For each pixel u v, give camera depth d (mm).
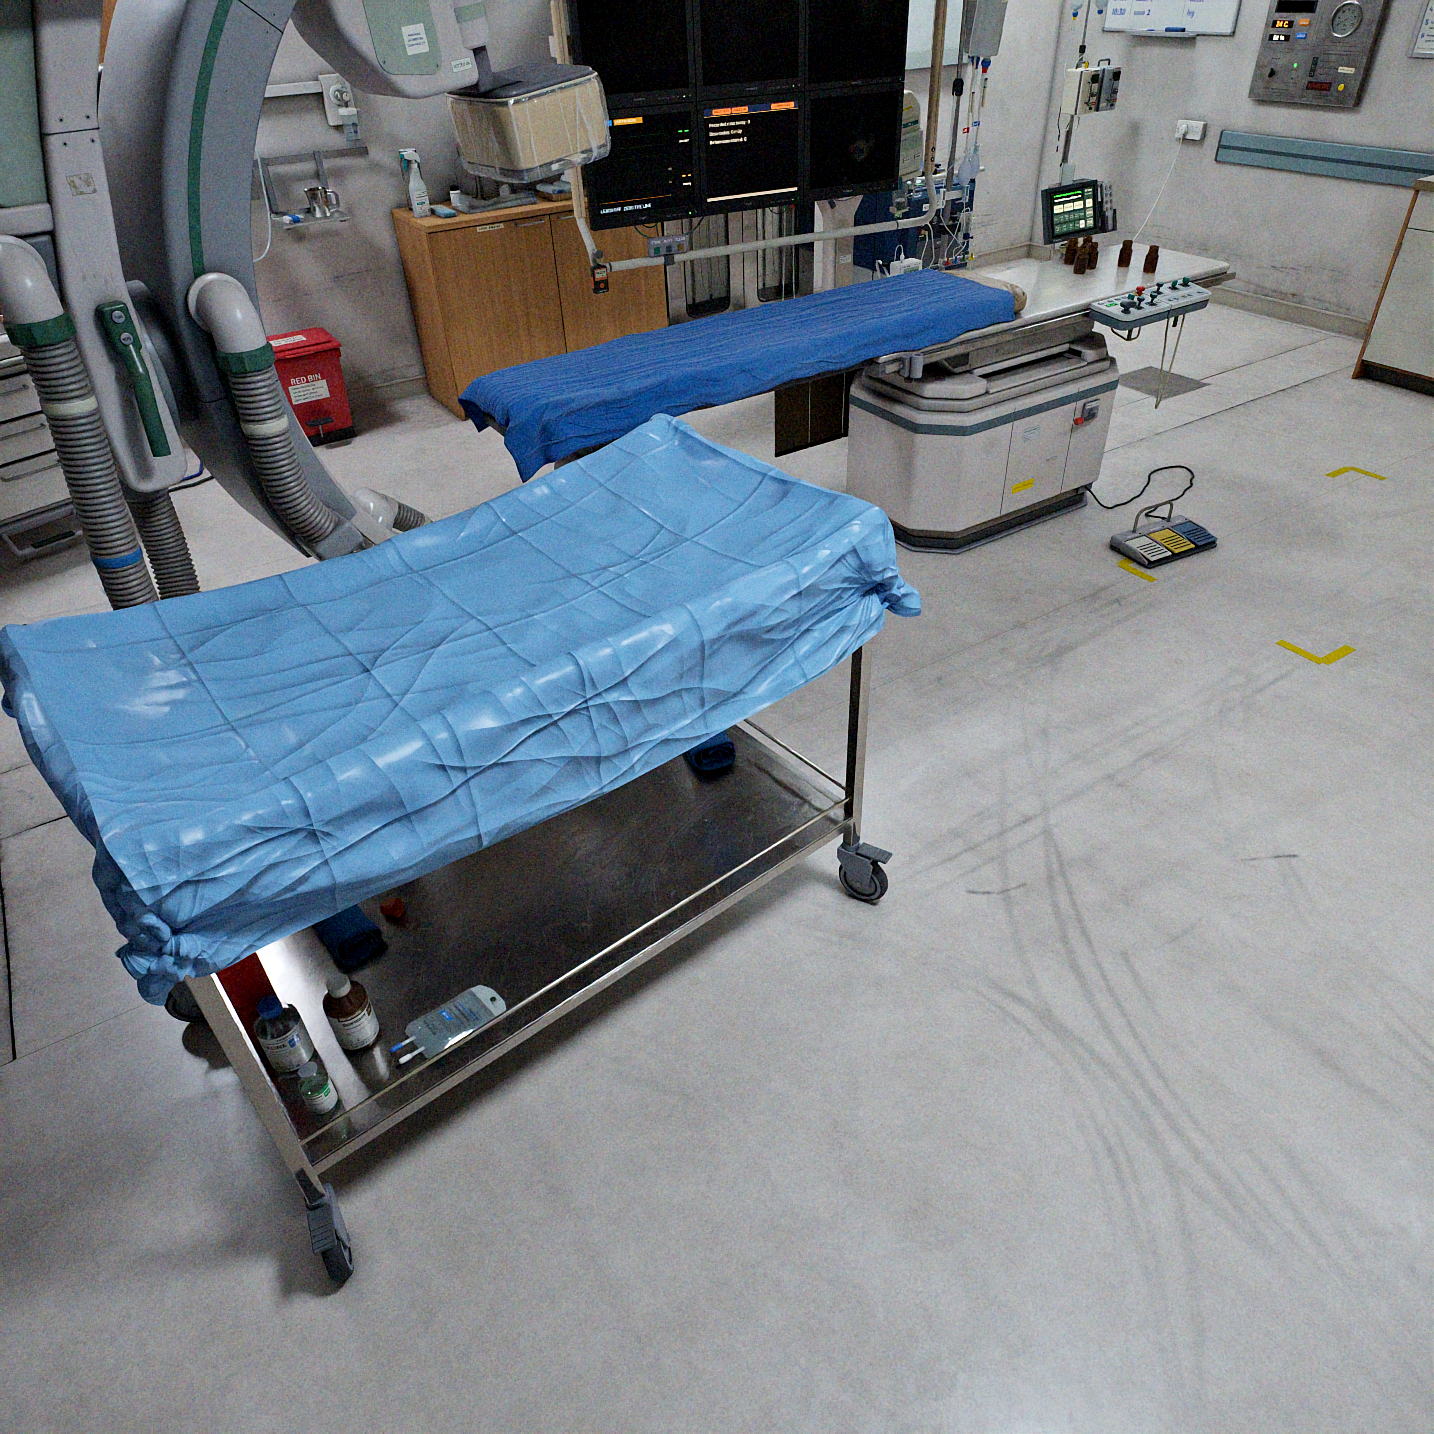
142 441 2061
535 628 1793
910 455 3580
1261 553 3708
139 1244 1836
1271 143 5554
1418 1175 1853
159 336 2053
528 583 1924
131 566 2045
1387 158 5115
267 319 4805
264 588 1881
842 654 1904
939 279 3558
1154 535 3751
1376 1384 1591
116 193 2072
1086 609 3444
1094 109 5906
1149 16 5885
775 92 3696
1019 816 2646
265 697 1610
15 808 2817
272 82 4366
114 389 1988
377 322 5077
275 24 1895
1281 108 5470
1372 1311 1674
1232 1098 1988
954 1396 1598
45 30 1698
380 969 1991
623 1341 1679
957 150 6441
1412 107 4969
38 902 2527
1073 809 2660
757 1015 2182
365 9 2065
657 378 2851
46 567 3967
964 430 3469
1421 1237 1765
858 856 2345
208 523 4231
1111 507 4030
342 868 1386
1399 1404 1568
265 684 1643
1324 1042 2080
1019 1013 2162
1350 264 5451
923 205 5163
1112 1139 1929
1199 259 3963
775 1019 2172
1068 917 2368
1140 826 2600
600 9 3330
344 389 4805
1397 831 2553
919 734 2934
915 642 3320
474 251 4675
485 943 2034
